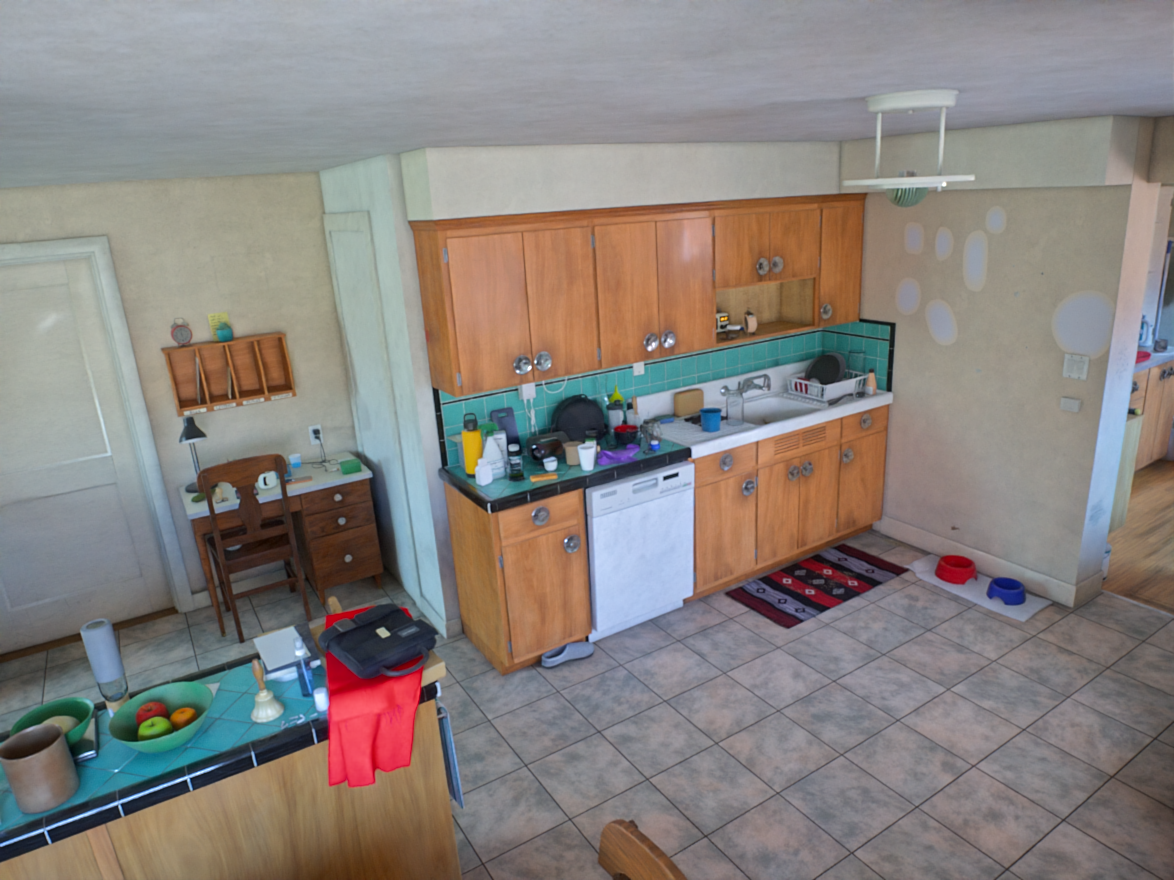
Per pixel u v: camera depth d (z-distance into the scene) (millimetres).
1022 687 3313
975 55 1456
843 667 3541
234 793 1834
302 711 1967
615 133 2929
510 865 2577
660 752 3072
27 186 3550
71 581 4120
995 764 2884
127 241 3825
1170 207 5629
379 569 4459
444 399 3659
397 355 3701
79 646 4066
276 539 4173
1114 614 3808
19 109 1380
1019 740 2999
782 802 2778
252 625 4199
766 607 4079
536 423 3961
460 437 3656
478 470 3448
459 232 3208
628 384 4217
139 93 1328
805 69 1551
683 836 2656
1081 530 3788
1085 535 3804
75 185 3652
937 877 2424
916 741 3037
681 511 3830
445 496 3782
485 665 3724
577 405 3888
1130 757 2861
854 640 3746
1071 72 1744
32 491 3916
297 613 4303
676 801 2815
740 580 4374
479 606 3698
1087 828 2561
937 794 2762
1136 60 1580
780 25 1112
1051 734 3017
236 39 986
